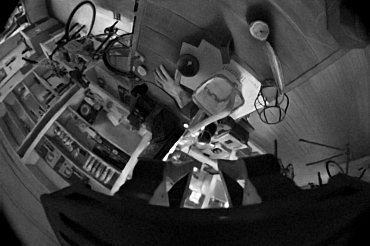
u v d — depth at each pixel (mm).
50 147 936
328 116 946
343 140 970
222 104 507
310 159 1645
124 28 1262
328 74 676
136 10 359
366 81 398
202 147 1328
